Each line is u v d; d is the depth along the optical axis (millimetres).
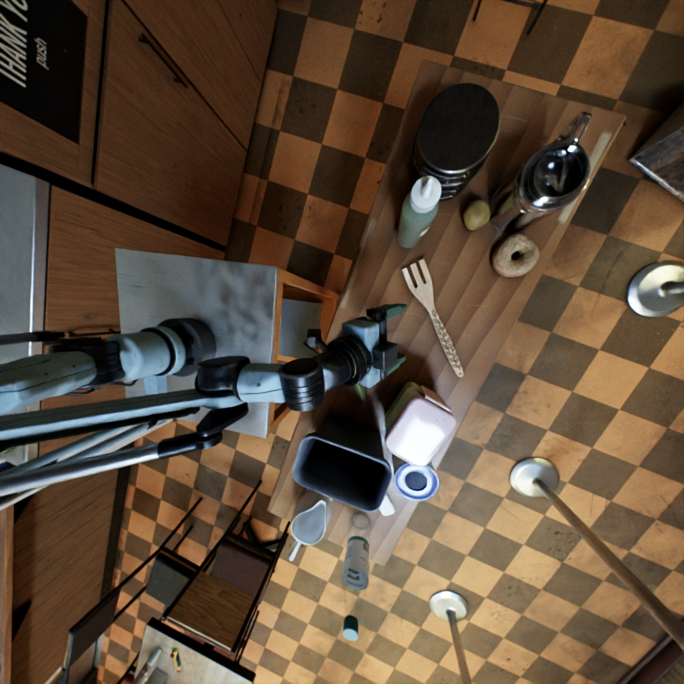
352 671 2027
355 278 508
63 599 1858
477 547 1615
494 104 335
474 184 441
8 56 546
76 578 1903
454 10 1116
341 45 1214
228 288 537
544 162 356
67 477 172
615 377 1289
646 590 843
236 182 1304
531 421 1403
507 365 1368
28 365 262
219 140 1112
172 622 990
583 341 1282
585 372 1308
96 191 815
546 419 1387
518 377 1370
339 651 2008
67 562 1768
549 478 1412
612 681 1635
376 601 1844
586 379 1314
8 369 241
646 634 1531
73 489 1599
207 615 1037
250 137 1367
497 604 1671
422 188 299
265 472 1790
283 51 1261
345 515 625
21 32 550
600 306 1239
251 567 1360
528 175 343
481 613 1707
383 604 1838
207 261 533
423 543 1678
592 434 1361
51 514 1521
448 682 1875
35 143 626
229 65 1025
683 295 1146
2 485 158
